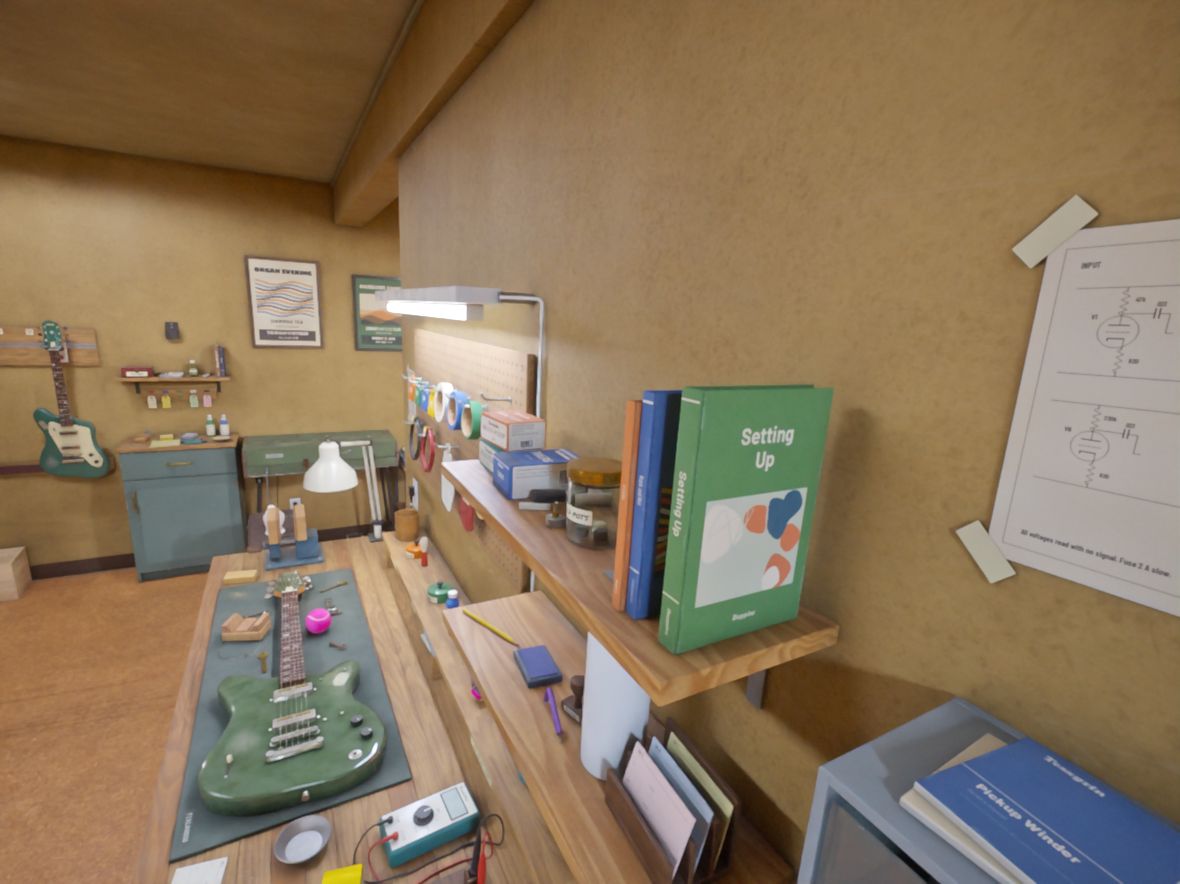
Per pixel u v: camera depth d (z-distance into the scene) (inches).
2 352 125.08
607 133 30.41
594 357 33.35
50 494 135.70
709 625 17.39
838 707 19.66
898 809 11.98
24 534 135.14
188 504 139.55
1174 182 11.49
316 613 61.23
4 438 129.30
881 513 17.72
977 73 14.51
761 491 17.07
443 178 59.56
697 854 20.83
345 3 58.29
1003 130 14.09
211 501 141.82
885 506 17.58
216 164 133.52
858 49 17.35
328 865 36.83
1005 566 14.62
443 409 55.62
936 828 11.40
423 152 66.41
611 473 23.43
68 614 124.35
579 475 23.62
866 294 17.67
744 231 22.06
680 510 16.16
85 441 131.56
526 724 28.86
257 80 80.32
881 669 18.09
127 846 73.25
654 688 15.89
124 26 66.07
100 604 128.97
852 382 18.31
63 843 73.18
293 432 158.19
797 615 19.72
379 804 41.53
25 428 130.63
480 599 57.98
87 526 140.68
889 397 17.22
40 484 134.35
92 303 131.05
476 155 49.67
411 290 50.21
